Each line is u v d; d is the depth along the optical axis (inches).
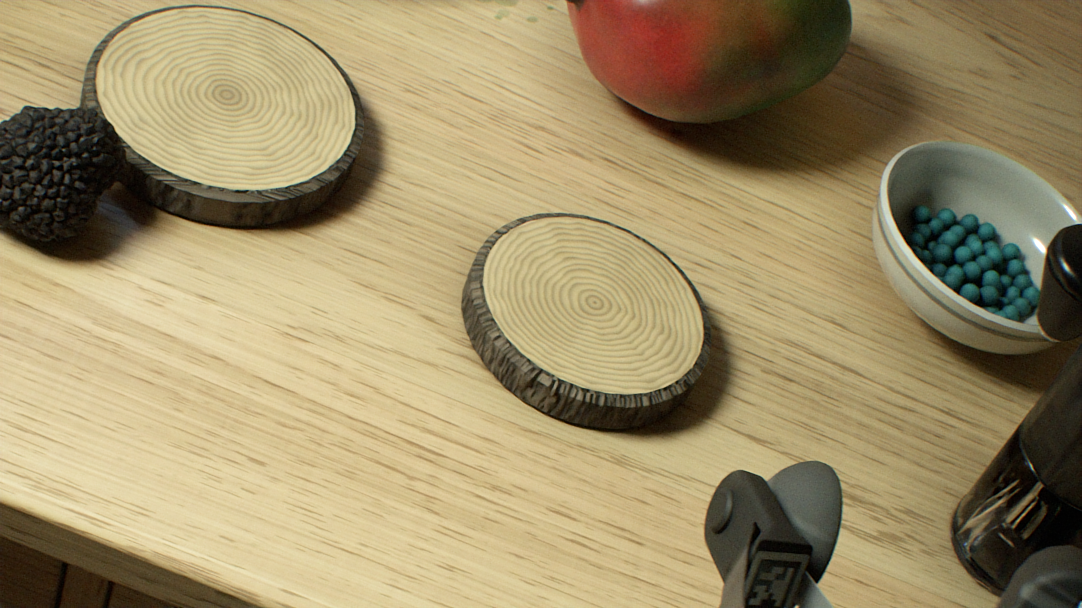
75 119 26.05
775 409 28.45
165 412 25.56
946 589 27.30
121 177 26.72
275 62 29.07
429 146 29.78
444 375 27.16
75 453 24.81
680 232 30.12
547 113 30.94
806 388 28.87
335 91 29.02
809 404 28.69
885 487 28.13
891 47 34.57
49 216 25.91
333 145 28.33
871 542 27.43
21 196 25.73
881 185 29.72
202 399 25.84
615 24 29.49
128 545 24.25
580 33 30.43
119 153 26.41
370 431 26.25
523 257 27.99
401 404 26.66
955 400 29.59
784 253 30.48
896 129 33.16
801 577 19.22
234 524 24.82
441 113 30.29
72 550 24.54
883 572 27.17
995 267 30.91
